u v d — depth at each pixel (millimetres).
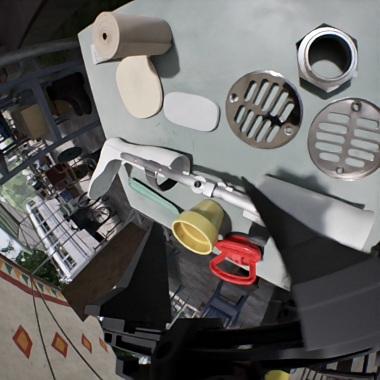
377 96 88
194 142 292
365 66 79
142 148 323
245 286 1547
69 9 655
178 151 330
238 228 380
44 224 8948
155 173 282
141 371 51
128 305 91
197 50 172
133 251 2113
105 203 3695
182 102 236
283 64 132
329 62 101
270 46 125
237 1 102
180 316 6957
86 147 2347
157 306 108
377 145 116
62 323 2874
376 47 59
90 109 882
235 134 225
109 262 2007
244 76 161
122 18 111
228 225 395
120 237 2269
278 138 190
